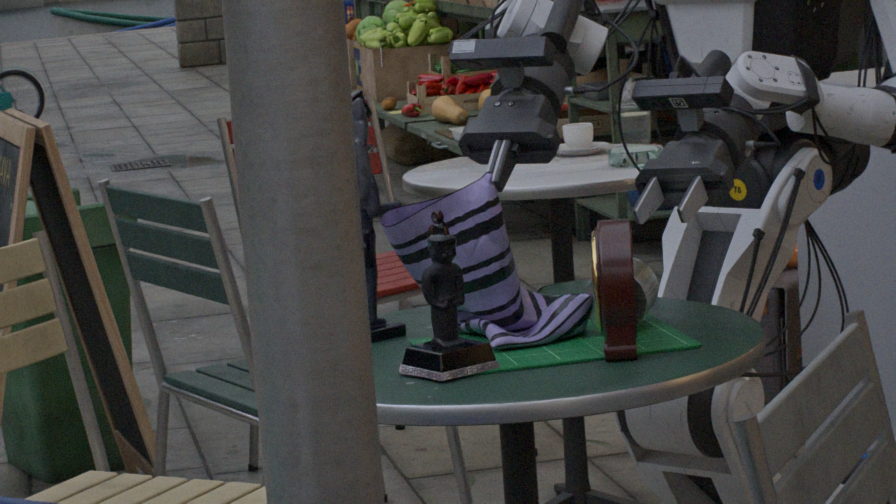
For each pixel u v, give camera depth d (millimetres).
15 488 4902
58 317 3232
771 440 1826
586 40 2649
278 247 1042
